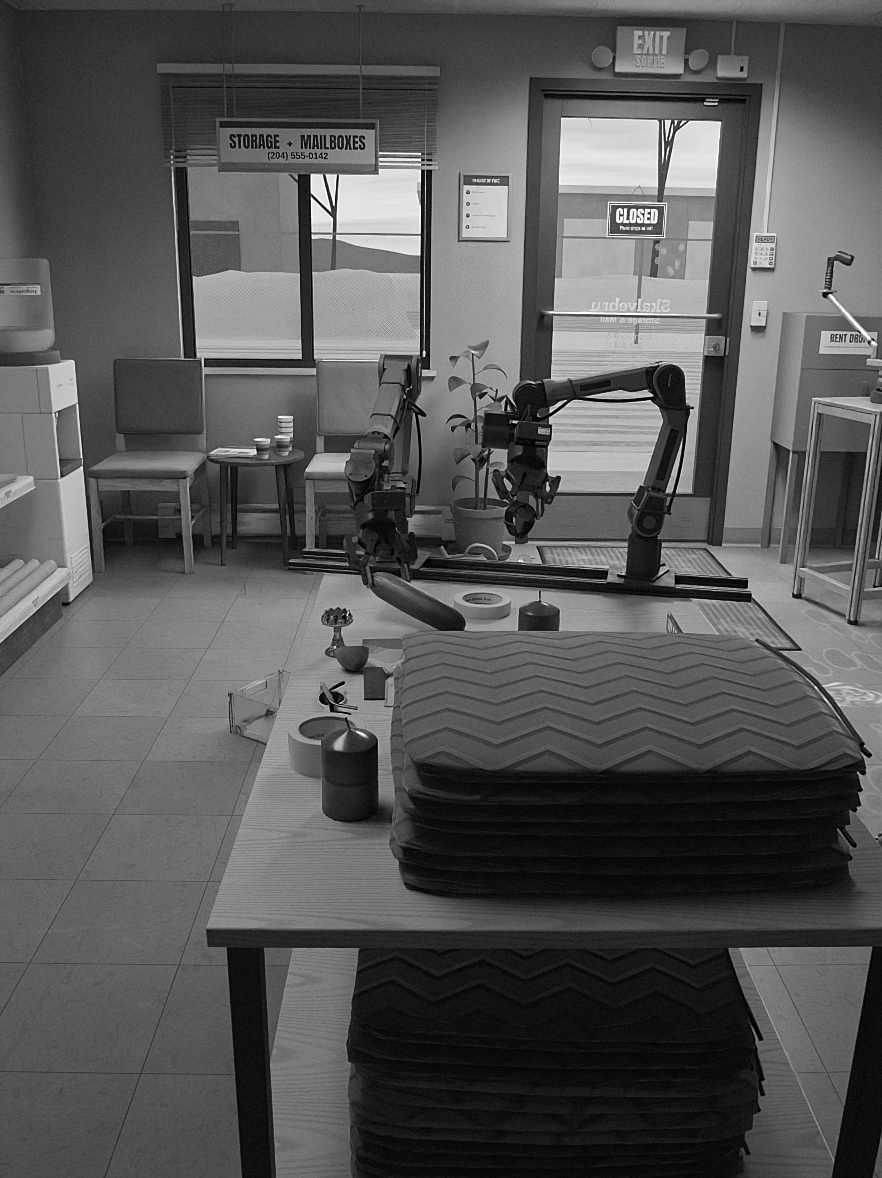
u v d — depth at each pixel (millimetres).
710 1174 1315
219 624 4124
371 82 4716
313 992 1663
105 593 4482
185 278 5011
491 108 4757
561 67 4710
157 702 3391
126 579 4682
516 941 1073
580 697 1223
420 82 4719
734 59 4673
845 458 5241
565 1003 1276
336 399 5004
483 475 5266
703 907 1110
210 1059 1873
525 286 4986
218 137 4641
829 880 1143
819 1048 1918
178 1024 1959
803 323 4763
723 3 4363
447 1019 1251
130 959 2140
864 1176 1188
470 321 5040
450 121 4771
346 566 2268
